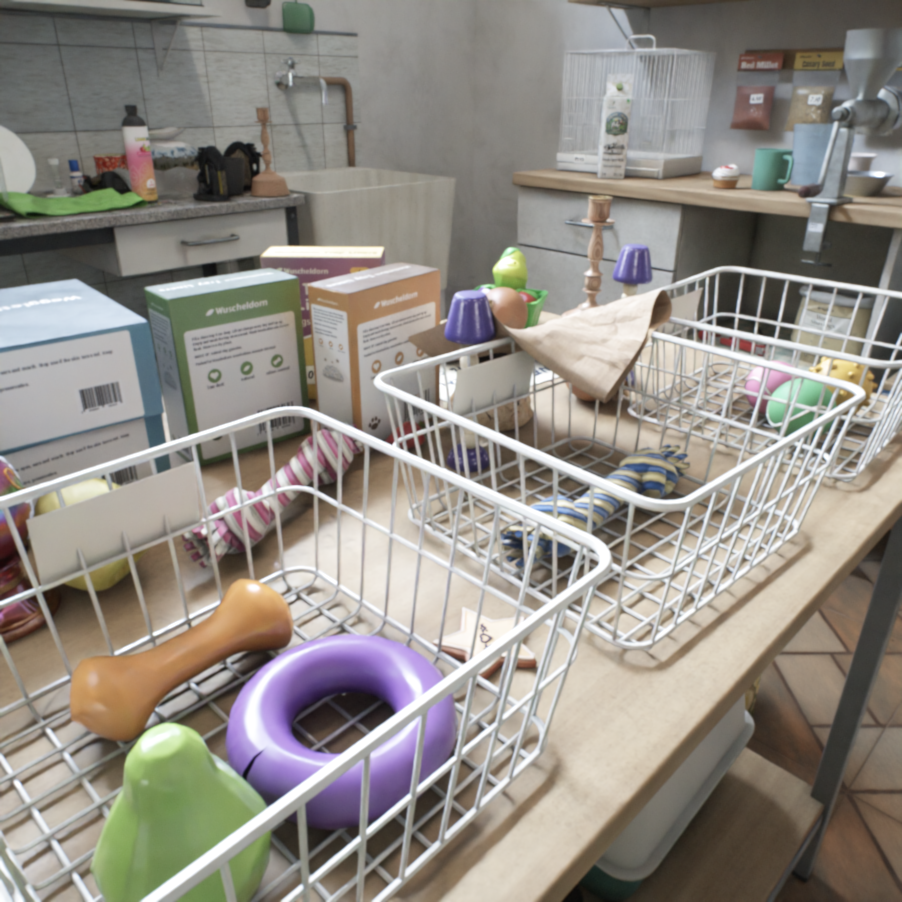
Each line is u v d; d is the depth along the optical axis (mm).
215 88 2199
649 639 501
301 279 814
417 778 297
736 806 1093
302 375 764
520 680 465
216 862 217
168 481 464
